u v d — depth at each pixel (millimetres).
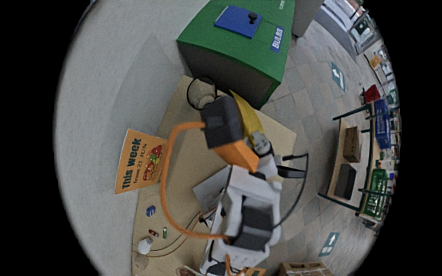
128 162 193
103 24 73
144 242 297
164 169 60
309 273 762
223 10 297
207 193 357
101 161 164
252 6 313
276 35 292
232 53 279
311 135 1275
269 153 134
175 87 413
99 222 142
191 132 390
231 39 286
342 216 1092
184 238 340
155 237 334
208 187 359
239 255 74
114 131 195
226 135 95
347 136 1023
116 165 221
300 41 1480
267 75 275
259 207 103
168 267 312
